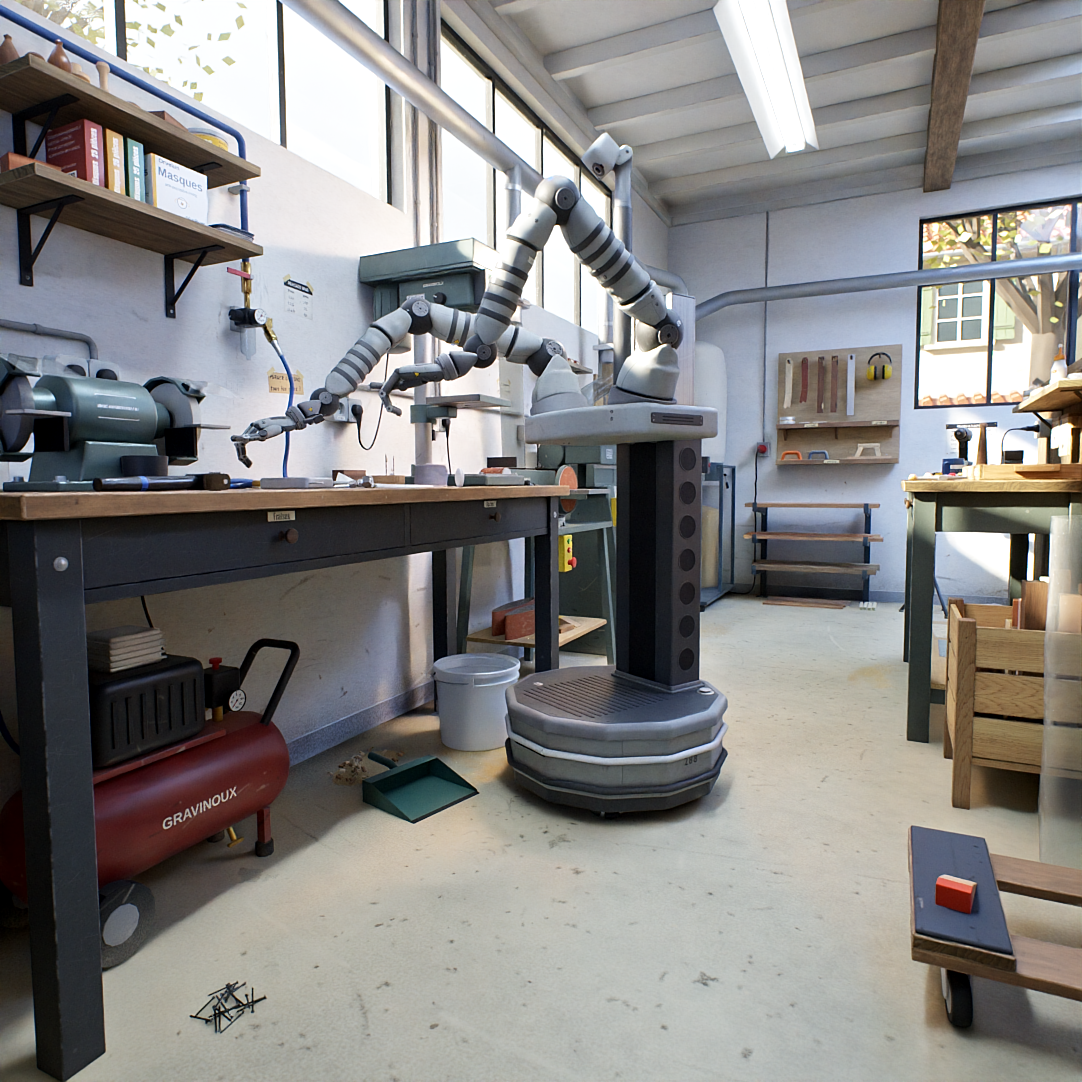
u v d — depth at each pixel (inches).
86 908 42.65
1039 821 73.15
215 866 65.37
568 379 83.81
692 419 73.62
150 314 70.65
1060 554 113.74
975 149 187.64
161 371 71.85
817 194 205.72
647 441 82.27
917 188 196.45
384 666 104.69
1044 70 147.76
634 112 161.55
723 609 195.28
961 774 75.80
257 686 83.75
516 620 115.59
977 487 89.68
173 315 72.62
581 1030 45.59
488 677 91.64
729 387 221.07
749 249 216.05
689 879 62.82
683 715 74.41
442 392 116.29
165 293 72.03
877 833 70.84
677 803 73.79
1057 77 146.97
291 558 57.13
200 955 53.03
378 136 106.33
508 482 93.69
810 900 59.58
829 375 207.36
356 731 98.93
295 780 84.22
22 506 37.93
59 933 41.29
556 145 159.99
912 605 94.66
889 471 203.72
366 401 99.70
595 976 50.56
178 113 72.83
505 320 65.16
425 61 109.97
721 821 73.51
